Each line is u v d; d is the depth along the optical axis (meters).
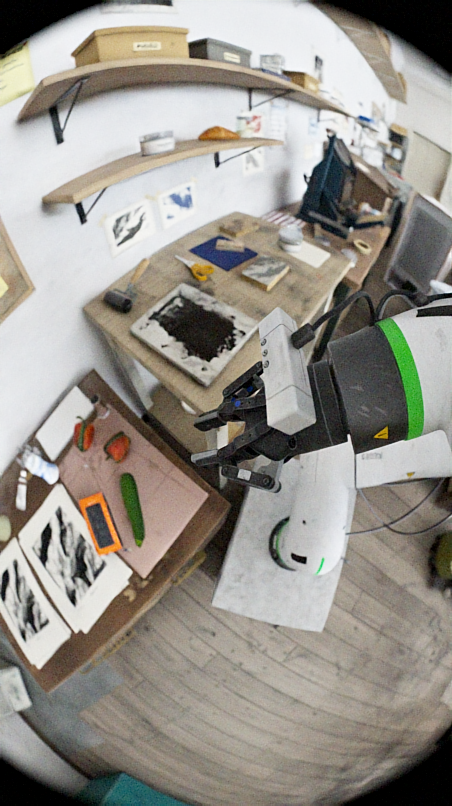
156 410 1.274
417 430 0.152
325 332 1.254
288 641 0.904
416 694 0.473
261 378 0.278
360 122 1.117
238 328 0.614
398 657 0.705
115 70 0.159
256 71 0.295
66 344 0.776
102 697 0.709
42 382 0.761
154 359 0.607
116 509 0.675
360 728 0.467
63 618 0.506
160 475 0.720
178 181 0.713
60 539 0.624
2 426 0.673
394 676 0.636
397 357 0.146
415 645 0.709
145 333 0.622
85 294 0.731
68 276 0.637
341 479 0.486
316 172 0.905
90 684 0.746
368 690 0.637
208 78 0.357
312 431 0.200
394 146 2.293
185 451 1.403
